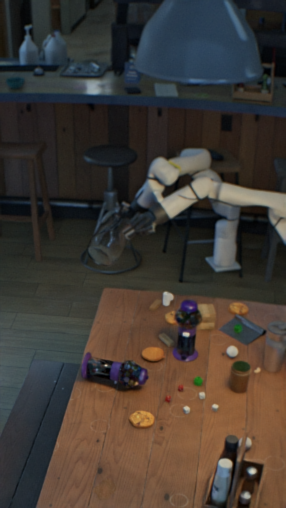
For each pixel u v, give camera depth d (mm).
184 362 2814
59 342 4248
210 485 2228
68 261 4930
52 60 5539
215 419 2569
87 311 4468
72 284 4708
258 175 4819
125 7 4721
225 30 1283
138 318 3046
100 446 2504
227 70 1315
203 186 2525
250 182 4871
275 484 2329
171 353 2859
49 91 4542
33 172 4565
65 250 5046
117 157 4351
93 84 4625
